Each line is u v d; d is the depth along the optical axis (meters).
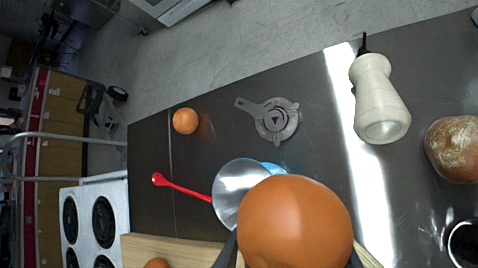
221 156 0.450
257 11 1.574
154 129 0.580
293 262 0.077
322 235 0.077
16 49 4.259
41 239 1.956
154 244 0.463
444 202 0.243
